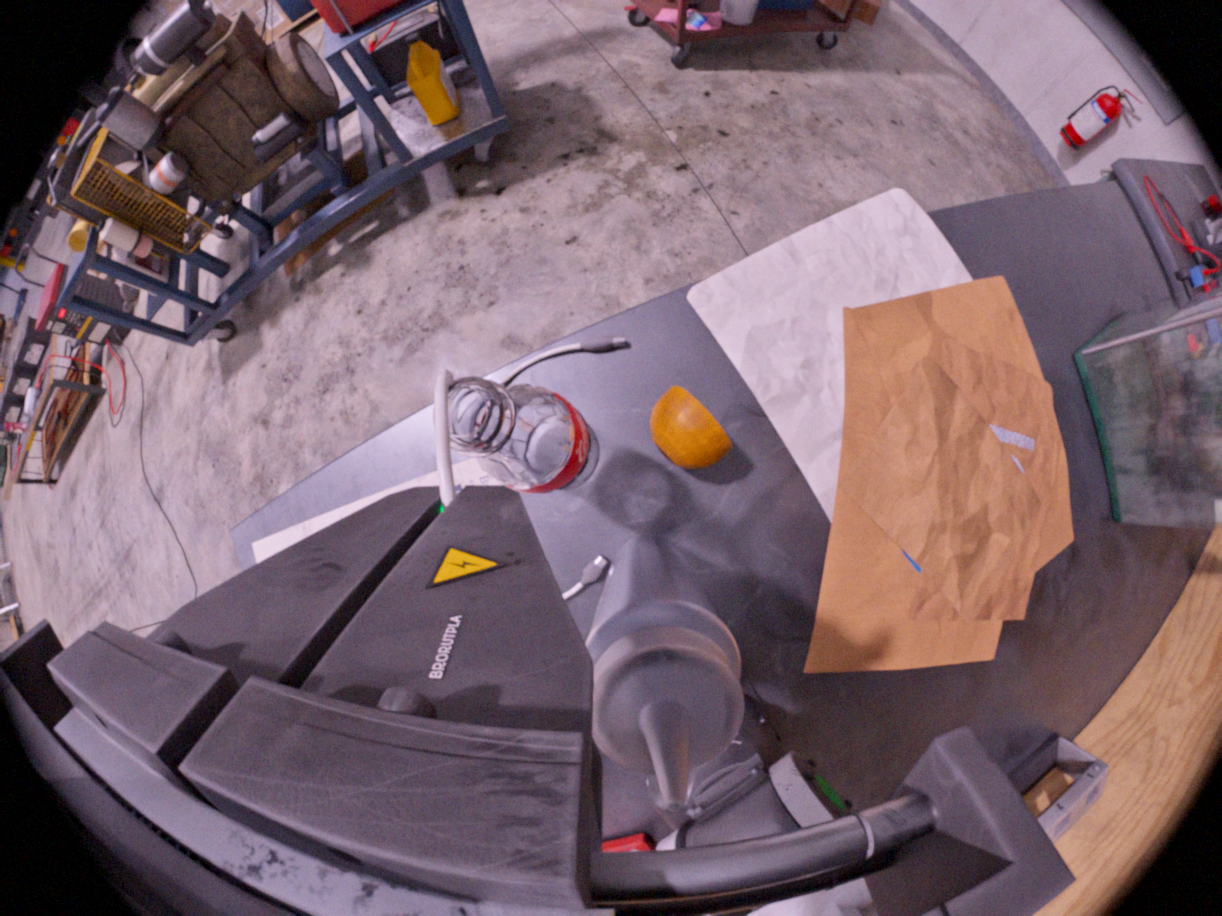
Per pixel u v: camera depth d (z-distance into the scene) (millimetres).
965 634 268
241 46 427
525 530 74
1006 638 266
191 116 500
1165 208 264
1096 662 257
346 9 457
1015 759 258
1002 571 264
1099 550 264
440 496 90
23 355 698
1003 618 265
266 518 292
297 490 292
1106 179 345
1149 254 269
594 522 283
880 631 270
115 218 484
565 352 288
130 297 1242
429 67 813
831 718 271
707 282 285
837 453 275
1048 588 266
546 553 283
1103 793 160
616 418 285
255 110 636
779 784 150
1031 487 261
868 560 271
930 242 281
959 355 268
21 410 855
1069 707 257
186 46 287
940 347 271
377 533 71
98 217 435
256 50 498
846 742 269
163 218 663
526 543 70
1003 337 269
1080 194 278
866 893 95
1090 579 263
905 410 269
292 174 1008
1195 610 204
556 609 52
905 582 267
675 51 1147
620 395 286
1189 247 251
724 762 191
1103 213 275
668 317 287
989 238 281
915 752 266
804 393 279
